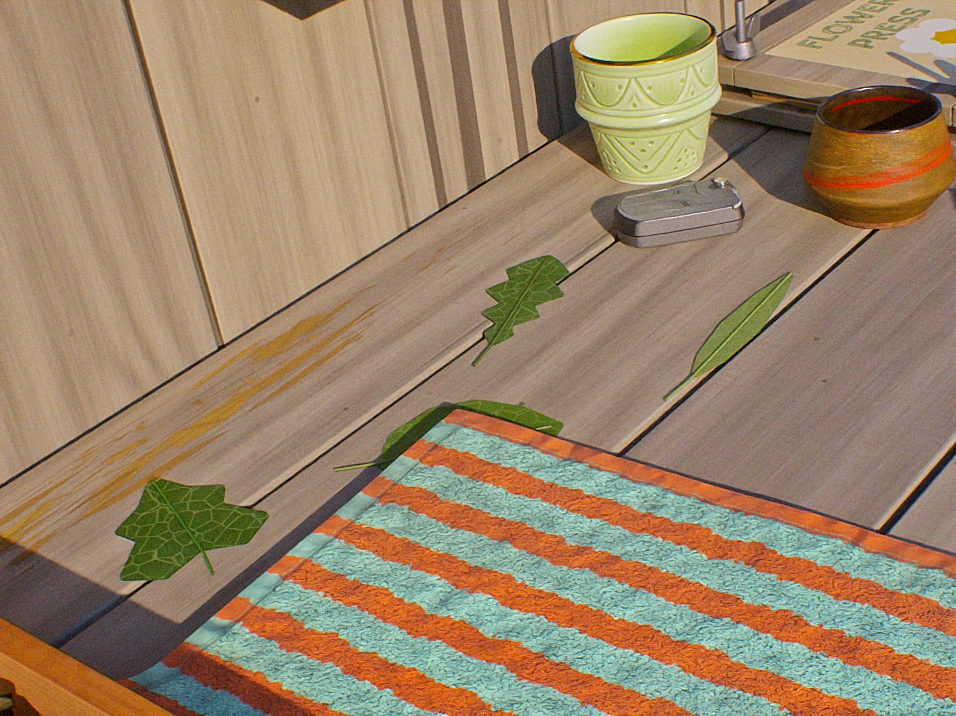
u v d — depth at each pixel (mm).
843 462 579
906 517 545
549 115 907
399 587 537
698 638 490
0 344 648
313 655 512
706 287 714
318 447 643
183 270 717
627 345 678
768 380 636
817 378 632
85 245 669
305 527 594
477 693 483
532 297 728
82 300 676
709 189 766
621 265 745
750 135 859
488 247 784
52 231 654
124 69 662
